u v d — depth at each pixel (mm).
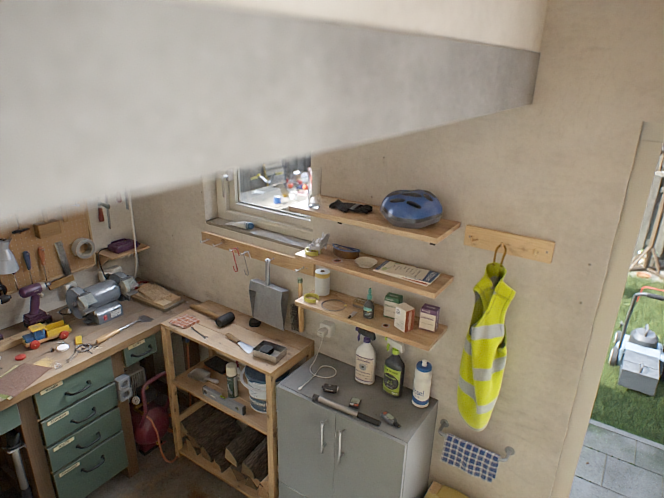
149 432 2825
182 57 435
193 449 2879
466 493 2242
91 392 2414
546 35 1538
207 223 2704
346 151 2070
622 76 1459
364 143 2011
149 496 2671
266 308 2544
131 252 2932
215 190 2721
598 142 1543
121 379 2532
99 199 398
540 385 1888
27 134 341
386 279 1907
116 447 2621
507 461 2070
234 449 2671
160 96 424
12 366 2259
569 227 1664
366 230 2130
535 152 1655
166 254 3002
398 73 783
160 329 2670
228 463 2800
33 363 2284
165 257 3017
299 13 558
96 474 2549
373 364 2225
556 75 1554
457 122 1773
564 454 2034
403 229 1768
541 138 1632
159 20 408
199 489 2722
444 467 2269
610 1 1423
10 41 320
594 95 1513
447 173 1850
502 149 1712
